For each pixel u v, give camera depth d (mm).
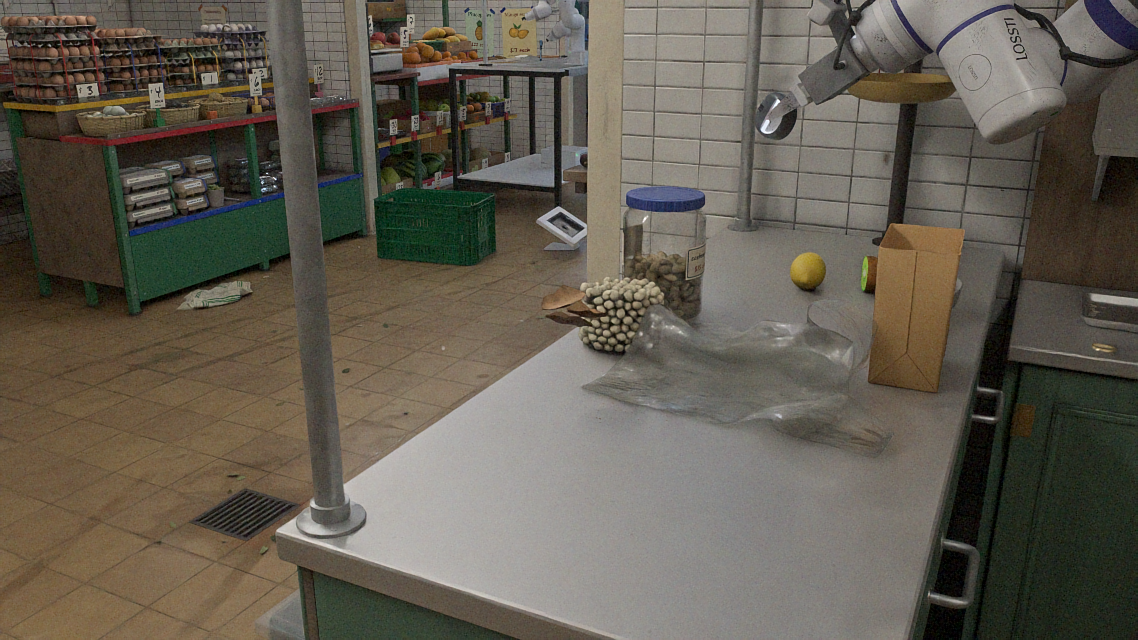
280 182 4759
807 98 1292
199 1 5414
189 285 4247
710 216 1925
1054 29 1159
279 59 684
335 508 802
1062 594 1421
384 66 5385
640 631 677
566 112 7317
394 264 4766
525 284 4425
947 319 1048
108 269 3992
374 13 7443
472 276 4555
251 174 4503
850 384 1106
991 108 1132
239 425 2974
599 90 1956
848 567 751
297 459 2753
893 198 1711
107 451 2807
